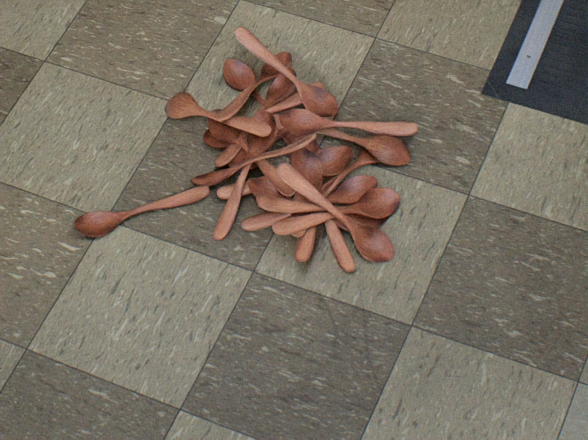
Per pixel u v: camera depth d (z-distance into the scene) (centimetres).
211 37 237.0
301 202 206.9
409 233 208.8
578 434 185.5
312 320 200.7
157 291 206.0
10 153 224.7
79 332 202.6
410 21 235.6
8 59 237.6
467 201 211.5
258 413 192.0
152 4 243.0
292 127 219.8
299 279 205.3
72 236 213.5
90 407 194.6
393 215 211.1
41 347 201.5
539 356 193.7
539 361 193.2
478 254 205.4
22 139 226.3
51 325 203.7
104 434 191.8
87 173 220.9
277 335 199.6
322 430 189.5
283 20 238.1
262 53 226.6
